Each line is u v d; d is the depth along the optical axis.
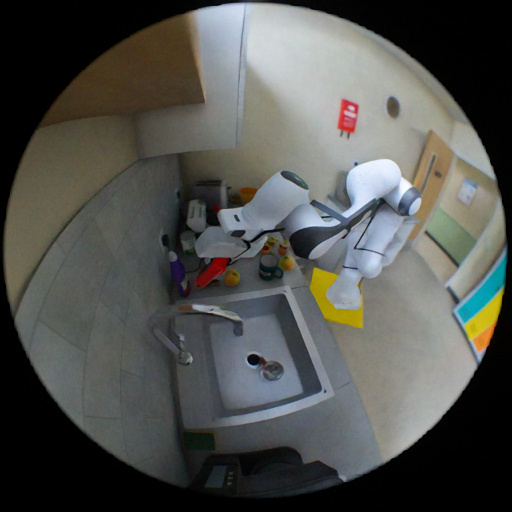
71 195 0.162
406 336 1.336
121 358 0.228
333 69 0.773
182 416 0.342
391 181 0.364
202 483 0.095
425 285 1.887
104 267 0.248
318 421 0.347
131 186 0.375
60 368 0.083
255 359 0.663
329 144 1.262
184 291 0.656
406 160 1.462
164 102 0.257
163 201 0.693
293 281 0.786
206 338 0.628
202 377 0.454
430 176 1.485
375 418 0.767
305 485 0.079
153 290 0.489
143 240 0.457
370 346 1.318
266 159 1.276
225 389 0.553
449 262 2.353
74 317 0.144
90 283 0.199
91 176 0.209
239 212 0.395
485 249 1.022
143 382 0.269
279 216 0.365
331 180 1.521
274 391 0.557
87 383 0.117
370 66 0.705
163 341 0.344
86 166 0.189
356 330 1.464
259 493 0.073
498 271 0.664
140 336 0.334
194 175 1.232
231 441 0.299
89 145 0.182
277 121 1.073
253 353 0.683
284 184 0.325
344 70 0.772
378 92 0.896
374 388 0.992
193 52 0.061
